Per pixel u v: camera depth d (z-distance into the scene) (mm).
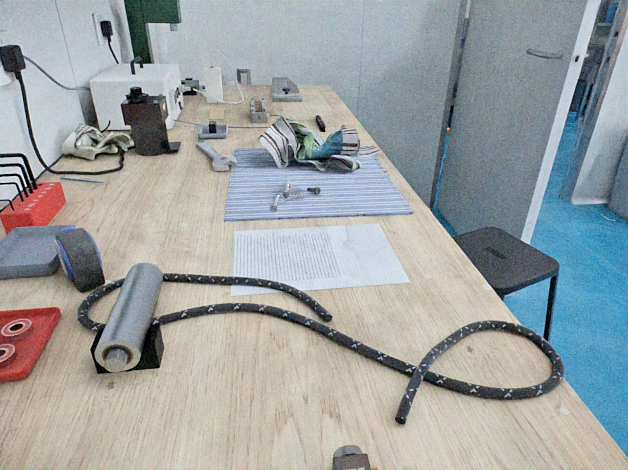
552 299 1292
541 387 426
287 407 411
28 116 824
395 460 368
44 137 921
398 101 2424
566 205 2897
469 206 2335
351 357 469
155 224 714
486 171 2134
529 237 1856
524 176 1812
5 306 527
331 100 1519
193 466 359
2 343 470
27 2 881
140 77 1119
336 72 2296
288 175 901
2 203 758
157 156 990
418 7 2204
